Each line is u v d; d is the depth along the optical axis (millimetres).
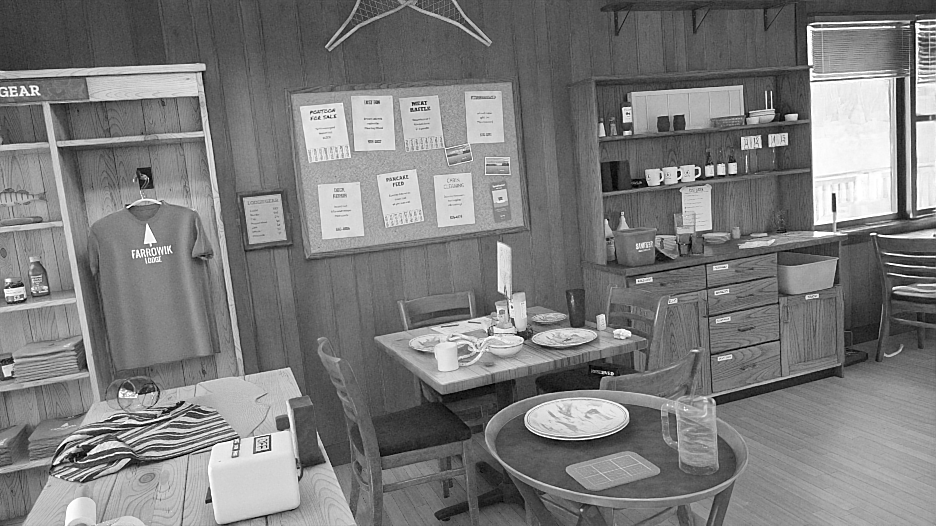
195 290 3047
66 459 1691
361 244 3584
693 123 4123
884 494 2850
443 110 3669
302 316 3526
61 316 3136
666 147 4169
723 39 4257
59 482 1582
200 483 1502
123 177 3170
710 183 4305
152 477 1559
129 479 1561
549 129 3907
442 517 2954
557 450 1646
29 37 3006
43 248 3086
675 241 4075
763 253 3886
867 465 3109
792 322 4037
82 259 2955
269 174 3405
